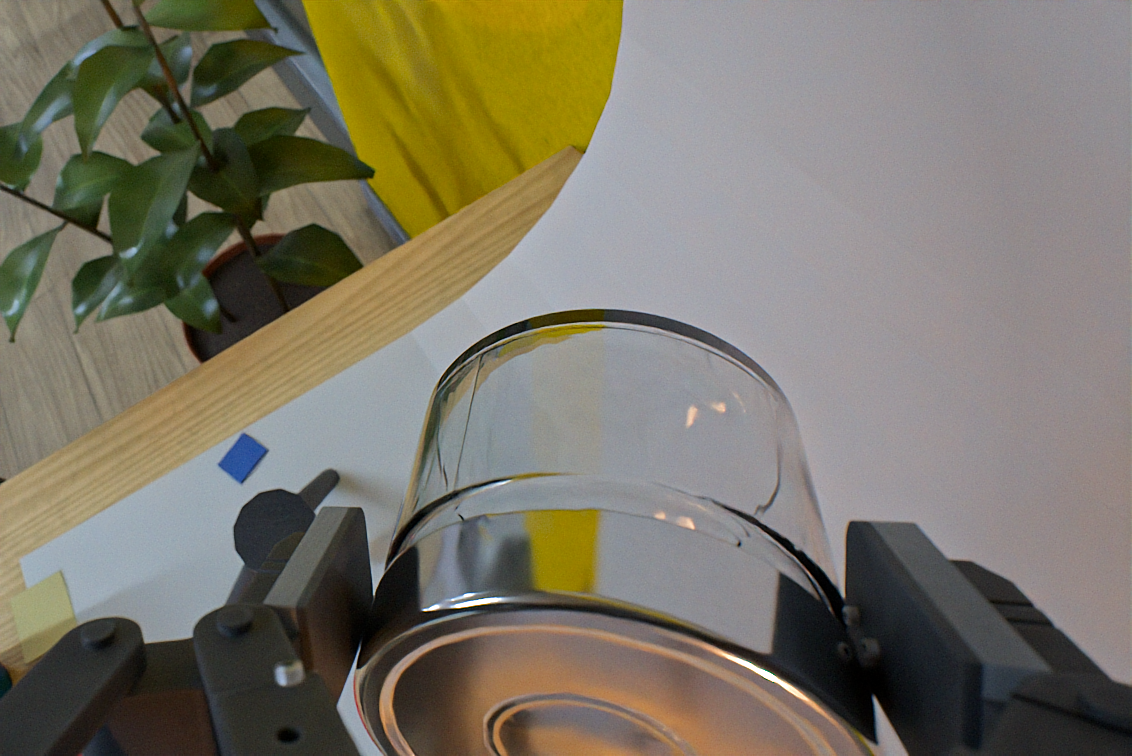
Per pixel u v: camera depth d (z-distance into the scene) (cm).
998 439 32.7
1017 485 32.6
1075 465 30.5
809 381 39.5
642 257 46.9
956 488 34.7
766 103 35.5
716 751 11.4
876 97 30.1
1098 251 25.8
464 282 57.8
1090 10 22.5
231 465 57.7
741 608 10.4
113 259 112.1
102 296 108.4
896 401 36.0
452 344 55.5
